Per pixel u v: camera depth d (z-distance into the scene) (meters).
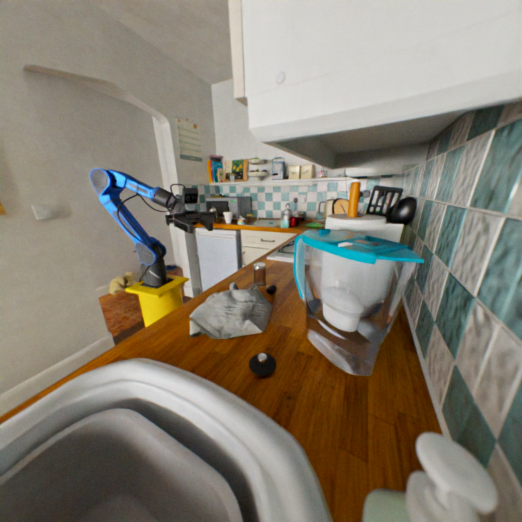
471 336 0.269
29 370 1.384
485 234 0.269
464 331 0.289
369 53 0.211
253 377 0.392
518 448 0.190
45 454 0.324
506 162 0.255
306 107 0.248
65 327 1.501
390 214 0.635
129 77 1.681
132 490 0.382
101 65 1.523
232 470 0.307
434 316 0.393
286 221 1.875
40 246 1.341
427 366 0.398
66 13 1.364
